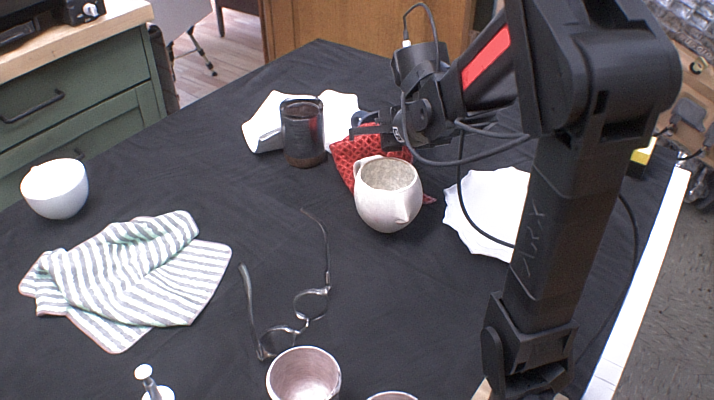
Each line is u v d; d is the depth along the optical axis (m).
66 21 0.966
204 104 1.085
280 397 0.553
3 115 0.914
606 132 0.334
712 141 1.544
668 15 1.619
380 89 1.124
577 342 0.623
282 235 0.777
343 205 0.829
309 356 0.557
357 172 0.801
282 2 2.112
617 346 0.619
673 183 0.872
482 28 2.412
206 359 0.611
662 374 1.376
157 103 1.204
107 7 1.049
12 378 0.580
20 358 0.603
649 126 0.325
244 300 0.682
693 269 1.681
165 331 0.642
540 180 0.378
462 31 1.688
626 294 0.722
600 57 0.297
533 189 0.390
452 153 0.937
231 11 3.601
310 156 0.887
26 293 0.682
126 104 1.135
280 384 0.551
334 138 0.971
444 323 0.651
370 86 1.135
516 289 0.443
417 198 0.730
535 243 0.401
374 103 1.077
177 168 0.910
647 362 1.410
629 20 0.320
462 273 0.716
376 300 0.681
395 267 0.726
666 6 1.599
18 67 0.883
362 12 1.898
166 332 0.641
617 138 0.328
